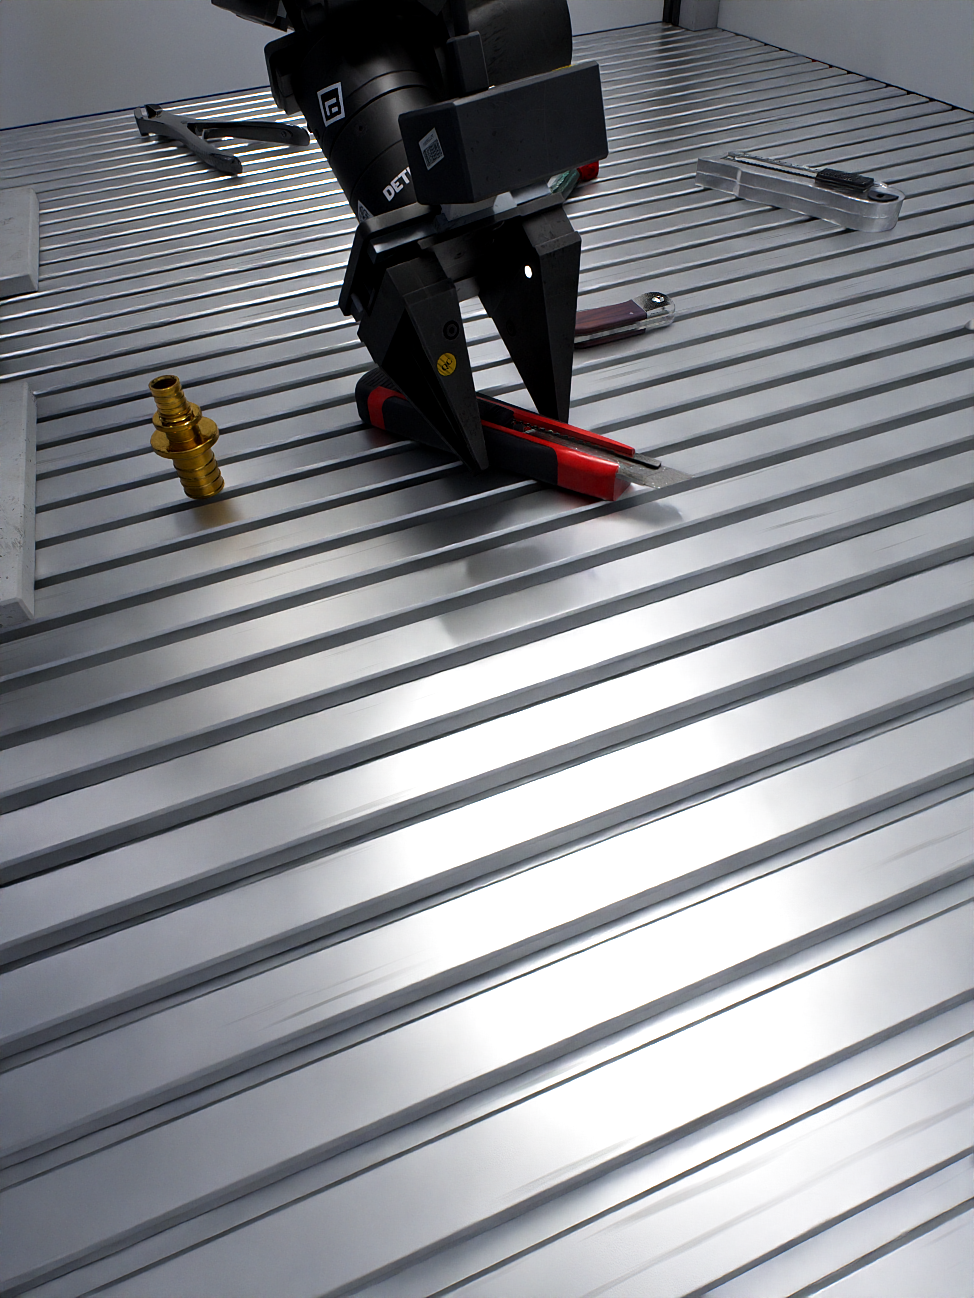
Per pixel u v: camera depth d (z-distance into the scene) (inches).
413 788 11.59
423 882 10.64
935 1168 8.20
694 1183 8.21
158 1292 7.87
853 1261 7.99
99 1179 8.54
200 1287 7.88
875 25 32.91
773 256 22.80
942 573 13.89
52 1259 8.10
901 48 32.13
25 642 14.09
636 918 10.59
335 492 16.51
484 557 14.88
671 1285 7.68
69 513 16.56
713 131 30.66
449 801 11.82
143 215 28.06
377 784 11.68
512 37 14.60
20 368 20.95
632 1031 9.66
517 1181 8.31
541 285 14.79
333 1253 8.00
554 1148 8.49
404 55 14.27
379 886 10.60
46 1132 8.88
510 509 15.79
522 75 15.14
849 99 32.14
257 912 10.46
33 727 12.89
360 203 14.76
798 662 12.78
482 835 11.02
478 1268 8.22
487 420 16.37
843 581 13.94
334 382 19.51
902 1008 9.21
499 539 15.44
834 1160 8.27
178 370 20.38
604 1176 8.69
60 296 23.86
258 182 29.71
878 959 9.60
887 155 27.67
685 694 12.45
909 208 24.51
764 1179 8.20
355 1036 9.81
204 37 36.86
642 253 23.49
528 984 9.64
